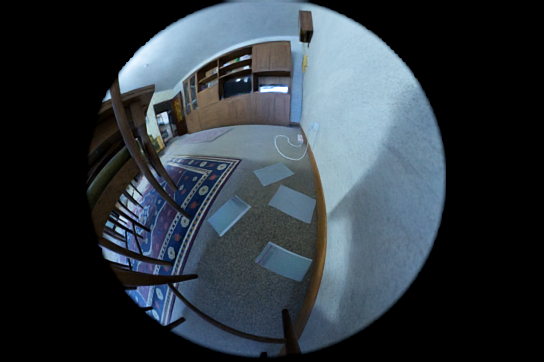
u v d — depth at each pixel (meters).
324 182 0.411
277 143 0.942
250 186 0.521
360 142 0.144
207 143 1.077
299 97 1.307
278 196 0.473
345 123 0.206
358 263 0.051
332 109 0.282
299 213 0.398
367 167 0.123
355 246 0.092
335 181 0.300
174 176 0.576
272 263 0.230
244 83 1.114
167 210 0.328
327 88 0.254
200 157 0.780
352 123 0.163
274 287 0.151
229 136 1.184
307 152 0.822
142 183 0.469
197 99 1.259
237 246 0.287
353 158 0.187
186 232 0.275
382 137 0.057
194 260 0.187
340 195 0.246
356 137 0.159
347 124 0.194
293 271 0.196
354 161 0.182
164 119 2.402
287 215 0.395
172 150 1.227
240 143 0.958
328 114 0.341
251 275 0.194
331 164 0.352
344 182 0.234
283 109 1.294
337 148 0.295
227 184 0.530
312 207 0.416
